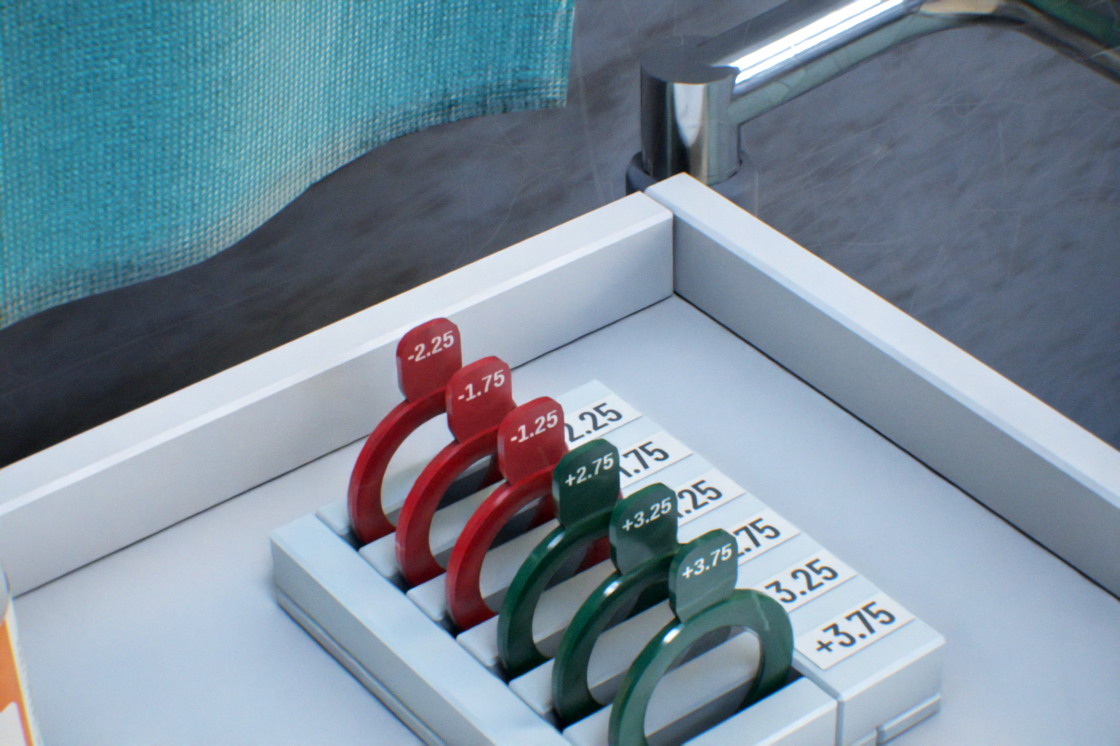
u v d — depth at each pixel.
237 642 0.481
